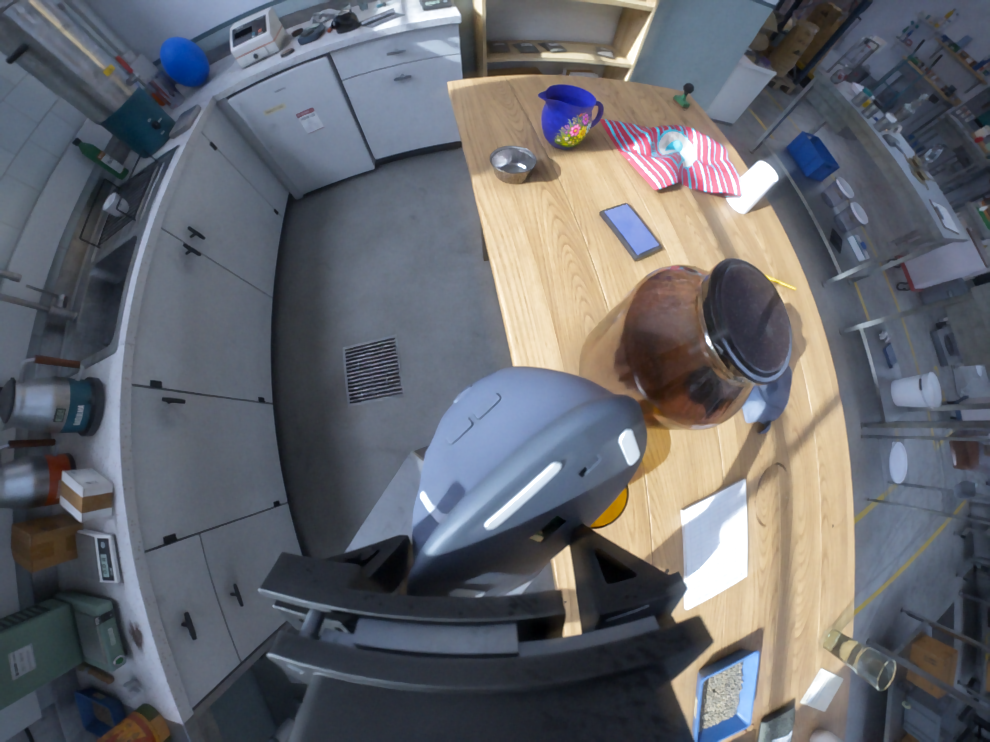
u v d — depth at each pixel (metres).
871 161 1.866
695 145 0.467
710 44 1.022
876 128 0.731
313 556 1.193
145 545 0.408
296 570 0.063
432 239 1.458
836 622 0.303
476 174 0.470
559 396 0.111
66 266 0.467
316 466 1.274
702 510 0.365
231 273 0.971
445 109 1.210
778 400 0.361
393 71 0.903
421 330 1.377
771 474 0.377
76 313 0.472
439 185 1.524
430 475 0.120
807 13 1.970
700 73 1.256
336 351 1.365
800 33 1.345
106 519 0.370
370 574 0.073
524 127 0.496
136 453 0.459
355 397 1.344
